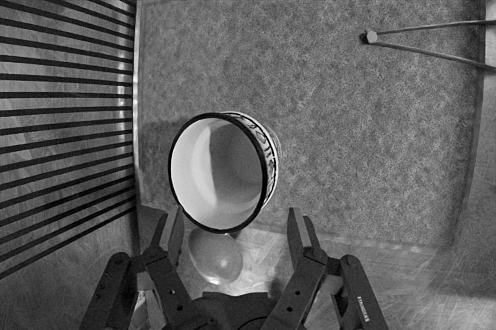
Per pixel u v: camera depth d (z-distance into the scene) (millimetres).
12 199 201
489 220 227
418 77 230
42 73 220
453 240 241
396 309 280
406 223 258
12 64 187
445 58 216
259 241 325
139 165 362
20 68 195
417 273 265
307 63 266
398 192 256
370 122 255
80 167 286
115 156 345
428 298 264
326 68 261
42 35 212
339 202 280
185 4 298
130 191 384
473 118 216
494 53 199
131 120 370
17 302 203
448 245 244
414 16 220
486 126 215
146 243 390
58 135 251
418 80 231
